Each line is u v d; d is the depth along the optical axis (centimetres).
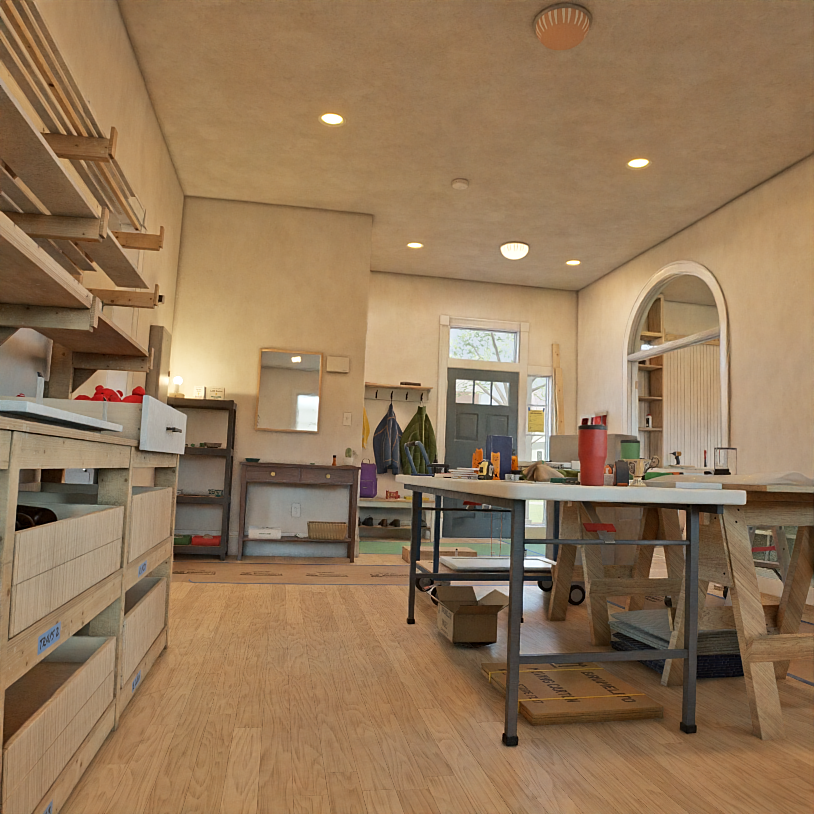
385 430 754.1
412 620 328.6
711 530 218.0
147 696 208.2
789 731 194.8
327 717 199.1
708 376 844.9
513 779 161.7
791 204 463.0
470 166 495.2
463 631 285.6
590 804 149.3
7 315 183.1
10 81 166.6
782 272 470.1
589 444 182.3
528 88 388.6
